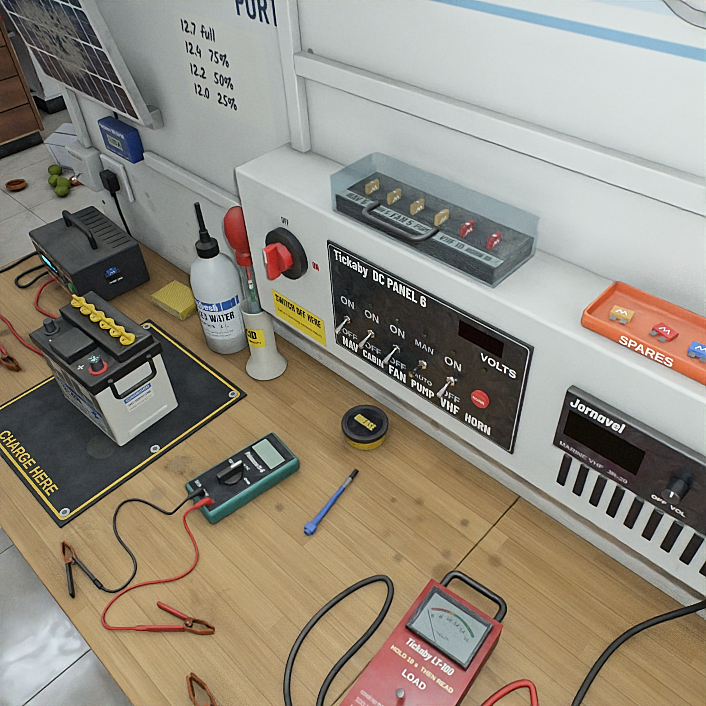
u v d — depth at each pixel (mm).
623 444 609
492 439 767
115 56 994
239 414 1120
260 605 874
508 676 795
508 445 751
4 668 1677
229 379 1182
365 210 691
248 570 911
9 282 1425
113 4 1042
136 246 1329
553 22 560
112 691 1625
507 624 841
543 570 892
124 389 1023
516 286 654
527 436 724
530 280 660
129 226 1506
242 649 833
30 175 3593
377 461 1036
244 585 895
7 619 1770
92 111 1313
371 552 923
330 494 995
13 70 3551
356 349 876
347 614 860
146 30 1015
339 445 1062
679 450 569
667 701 768
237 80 919
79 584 907
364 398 1134
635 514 664
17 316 1339
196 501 967
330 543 935
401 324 772
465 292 670
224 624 857
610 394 605
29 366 1229
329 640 836
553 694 779
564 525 936
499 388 708
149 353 1024
